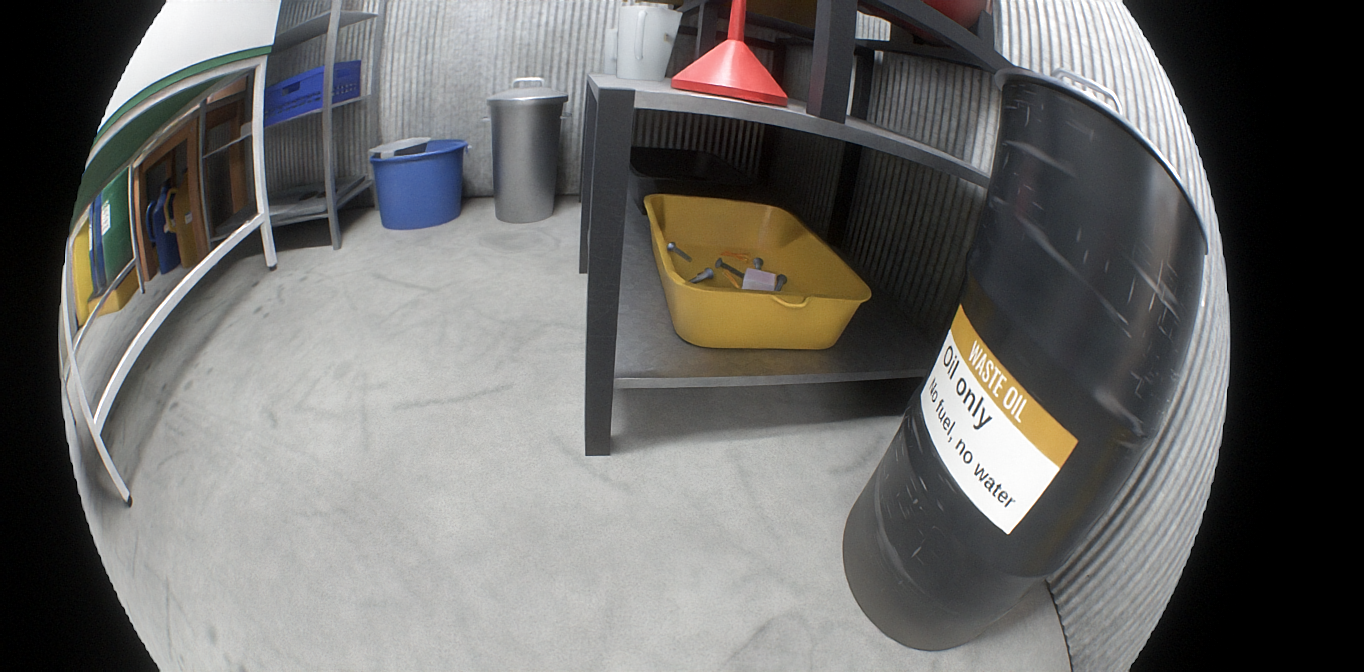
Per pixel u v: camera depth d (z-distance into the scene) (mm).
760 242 1079
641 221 1186
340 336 852
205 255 1093
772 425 764
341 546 460
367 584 426
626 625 453
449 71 1347
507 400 759
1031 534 254
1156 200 92
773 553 550
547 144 1330
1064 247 208
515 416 729
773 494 638
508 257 1223
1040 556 251
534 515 575
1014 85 230
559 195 1719
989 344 310
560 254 1259
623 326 759
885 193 1012
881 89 934
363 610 391
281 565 392
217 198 1302
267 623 301
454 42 1284
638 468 666
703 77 464
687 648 430
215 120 910
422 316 947
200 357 691
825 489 647
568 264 1209
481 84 1408
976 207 690
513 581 485
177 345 700
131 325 695
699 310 676
